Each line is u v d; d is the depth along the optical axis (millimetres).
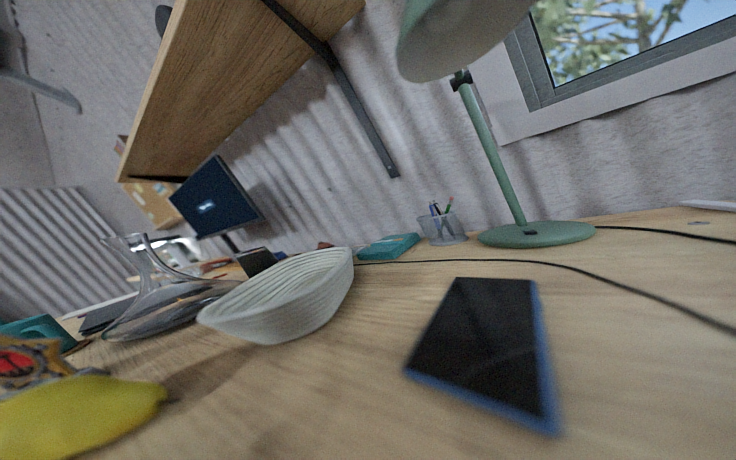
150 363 217
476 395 97
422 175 491
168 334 287
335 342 175
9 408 119
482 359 116
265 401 131
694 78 260
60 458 116
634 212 323
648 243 214
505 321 141
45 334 281
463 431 89
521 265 235
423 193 501
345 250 345
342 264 248
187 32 347
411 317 185
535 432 83
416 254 387
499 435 85
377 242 487
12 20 1066
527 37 350
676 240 206
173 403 149
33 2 906
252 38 385
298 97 543
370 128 471
